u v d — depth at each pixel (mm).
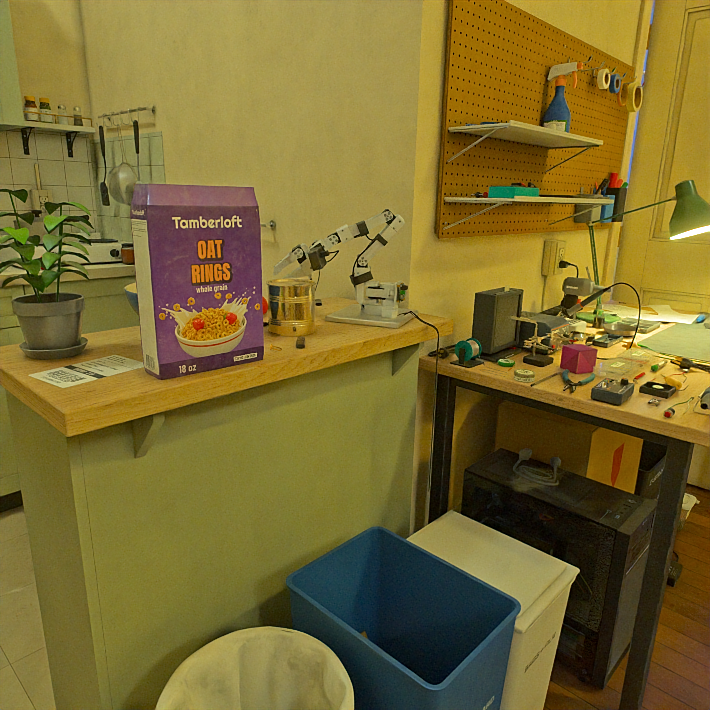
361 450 1371
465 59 1414
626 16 2085
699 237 2282
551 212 1922
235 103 1832
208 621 1126
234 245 903
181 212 832
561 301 2063
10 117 2083
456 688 873
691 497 2135
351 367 1282
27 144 2389
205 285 883
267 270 1877
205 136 1982
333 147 1568
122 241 2418
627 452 1923
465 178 1518
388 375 1388
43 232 2099
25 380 856
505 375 1371
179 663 1094
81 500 883
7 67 2046
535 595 1119
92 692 1009
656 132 2304
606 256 2409
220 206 873
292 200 1727
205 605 1112
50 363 943
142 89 2218
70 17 2434
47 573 1076
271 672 982
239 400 1069
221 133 1914
